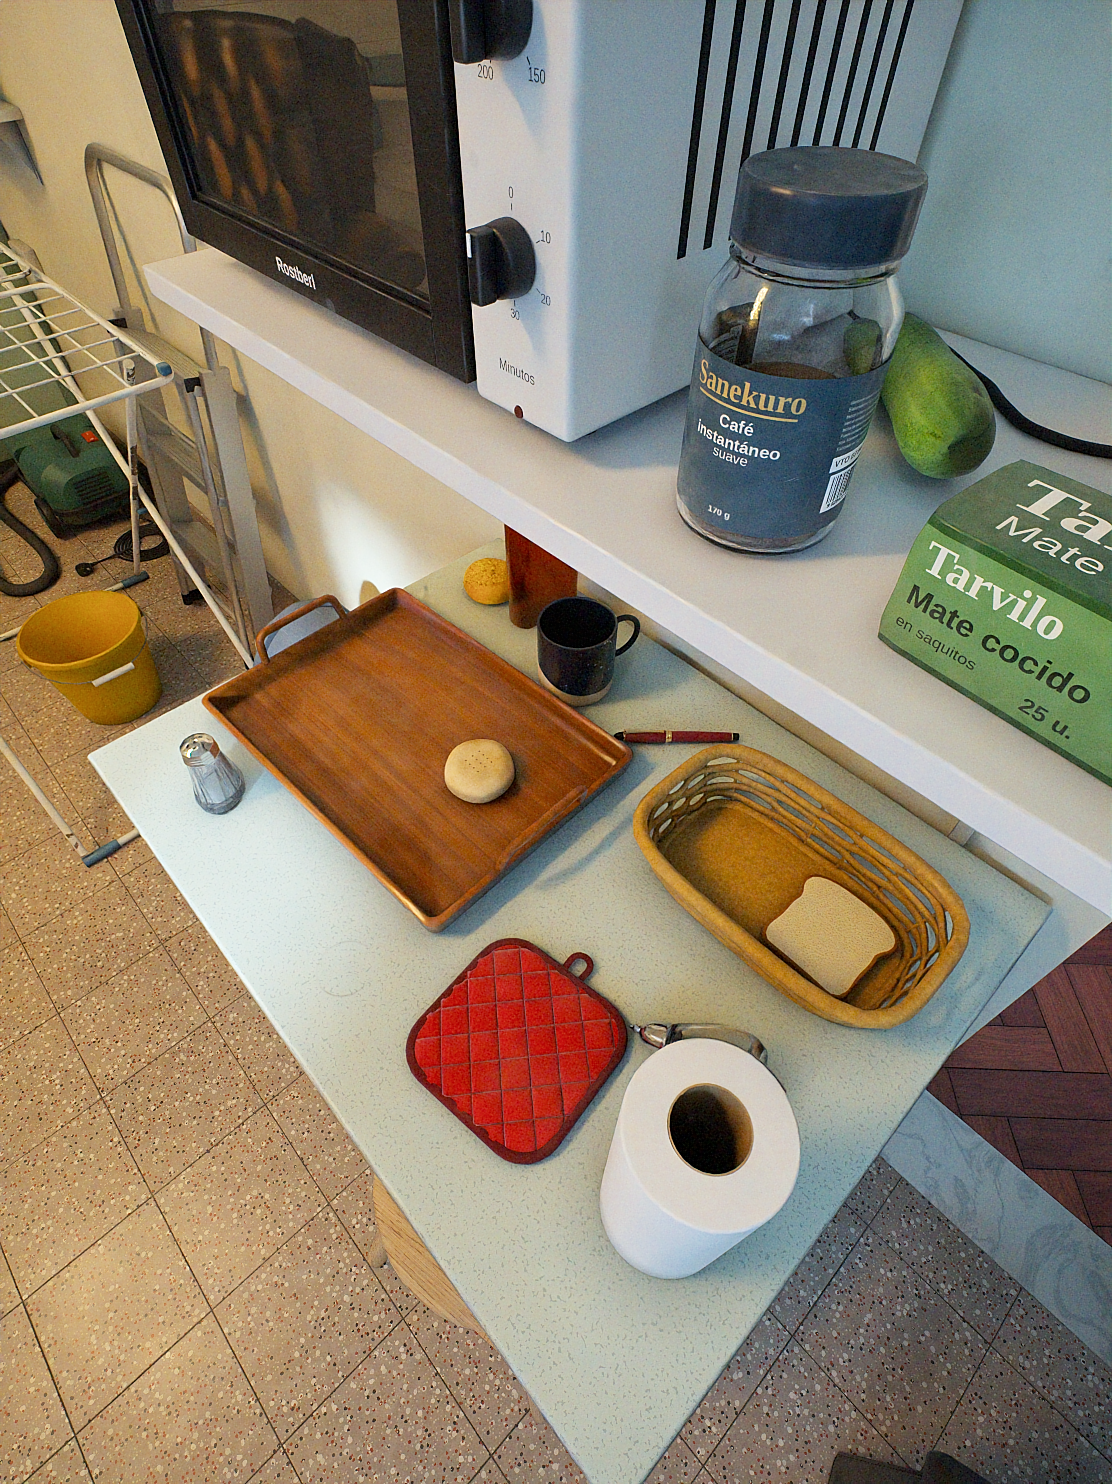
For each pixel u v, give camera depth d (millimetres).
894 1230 1181
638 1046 626
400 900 681
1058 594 255
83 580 2212
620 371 390
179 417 1935
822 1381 1066
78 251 1834
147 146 1281
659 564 359
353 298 467
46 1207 1200
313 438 1406
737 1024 638
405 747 824
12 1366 1075
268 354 522
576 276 337
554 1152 576
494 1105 587
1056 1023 1388
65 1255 1160
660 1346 502
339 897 714
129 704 1818
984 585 273
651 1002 650
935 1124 1279
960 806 287
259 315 545
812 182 265
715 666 907
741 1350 1087
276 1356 1083
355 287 459
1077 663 260
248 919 699
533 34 287
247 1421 1038
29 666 1688
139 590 2183
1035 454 423
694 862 729
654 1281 524
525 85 301
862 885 723
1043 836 267
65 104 1438
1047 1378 1068
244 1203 1204
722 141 349
